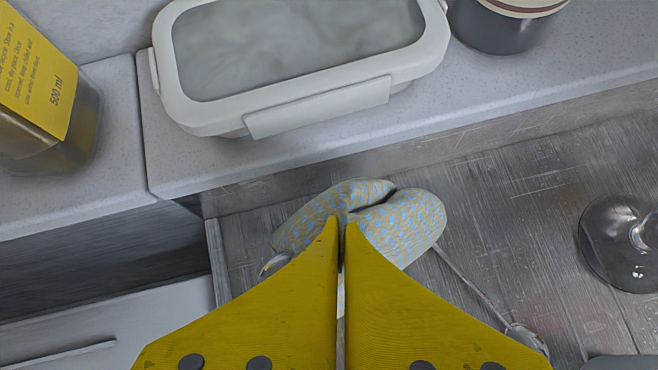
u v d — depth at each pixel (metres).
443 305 0.084
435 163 0.345
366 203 0.160
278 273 0.098
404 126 0.243
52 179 0.249
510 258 0.316
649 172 0.329
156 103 0.260
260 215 0.342
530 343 0.293
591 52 0.249
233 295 0.323
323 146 0.243
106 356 0.336
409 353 0.070
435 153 0.321
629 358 0.247
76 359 0.337
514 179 0.335
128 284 0.509
